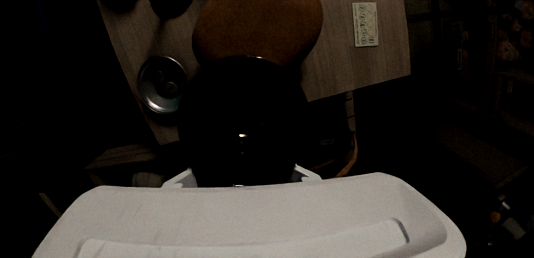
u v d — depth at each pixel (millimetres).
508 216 753
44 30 974
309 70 359
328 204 83
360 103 1344
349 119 750
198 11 307
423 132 1311
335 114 707
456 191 988
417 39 1125
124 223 66
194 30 252
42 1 872
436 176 1206
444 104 1347
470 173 844
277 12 228
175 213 76
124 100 1293
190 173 122
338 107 651
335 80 367
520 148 706
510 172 640
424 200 73
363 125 1423
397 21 312
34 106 1261
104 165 619
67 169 1602
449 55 1052
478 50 939
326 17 315
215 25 237
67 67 1140
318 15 237
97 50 1112
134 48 328
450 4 900
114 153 717
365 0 298
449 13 506
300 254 61
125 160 624
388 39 329
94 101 1283
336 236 68
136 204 78
